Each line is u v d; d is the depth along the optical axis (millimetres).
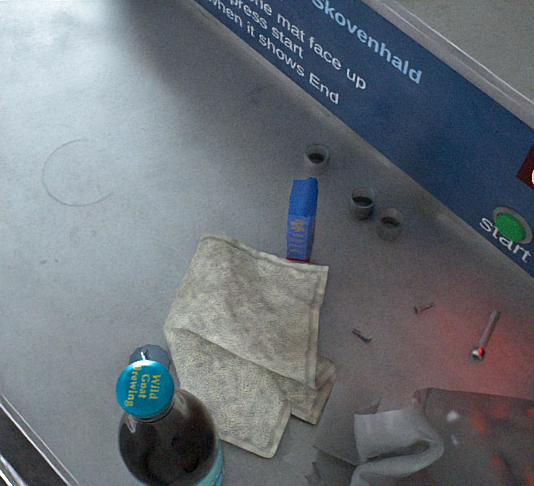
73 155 868
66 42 933
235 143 874
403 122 782
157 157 867
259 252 808
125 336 781
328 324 786
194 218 836
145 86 906
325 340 779
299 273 797
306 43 819
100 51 927
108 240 825
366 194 833
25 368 768
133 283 805
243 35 906
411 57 706
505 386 760
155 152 870
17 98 900
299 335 758
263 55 902
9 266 813
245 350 742
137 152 870
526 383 761
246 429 735
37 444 860
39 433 741
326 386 755
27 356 773
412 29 681
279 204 842
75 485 842
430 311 792
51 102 897
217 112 891
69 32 939
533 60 647
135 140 876
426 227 831
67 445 737
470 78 666
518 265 796
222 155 868
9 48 929
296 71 871
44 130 882
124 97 900
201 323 748
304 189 718
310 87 871
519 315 790
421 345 777
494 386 760
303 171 859
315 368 735
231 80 910
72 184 853
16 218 836
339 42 774
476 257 816
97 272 810
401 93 753
